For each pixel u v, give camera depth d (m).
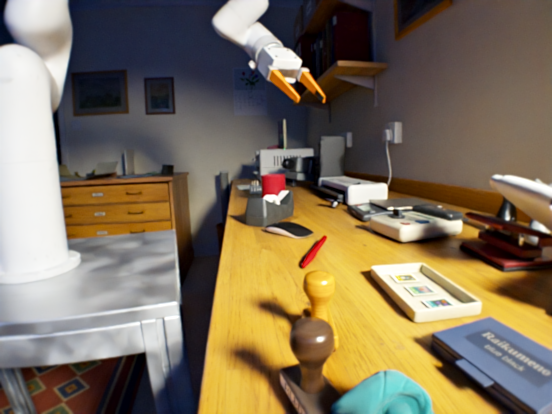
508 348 0.206
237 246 0.542
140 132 2.613
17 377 0.545
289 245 0.540
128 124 2.587
